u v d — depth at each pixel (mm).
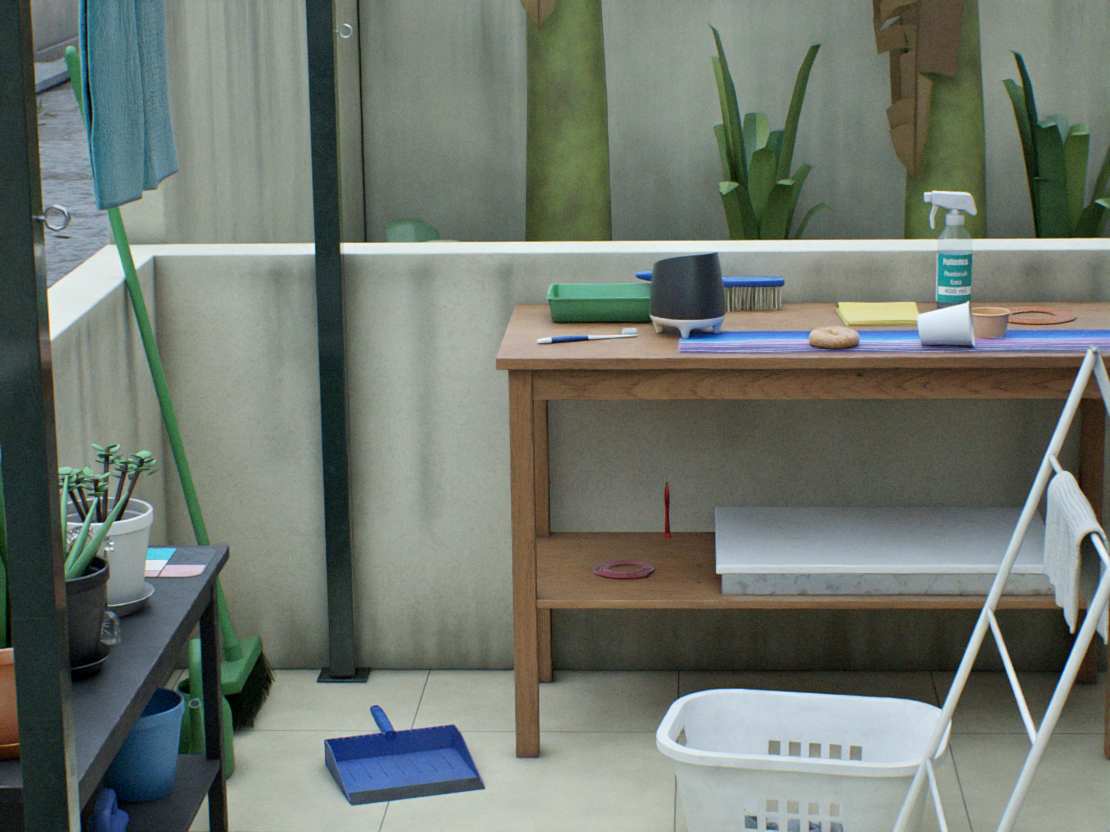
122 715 3550
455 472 5165
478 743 4846
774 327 4805
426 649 5252
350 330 5112
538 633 5151
